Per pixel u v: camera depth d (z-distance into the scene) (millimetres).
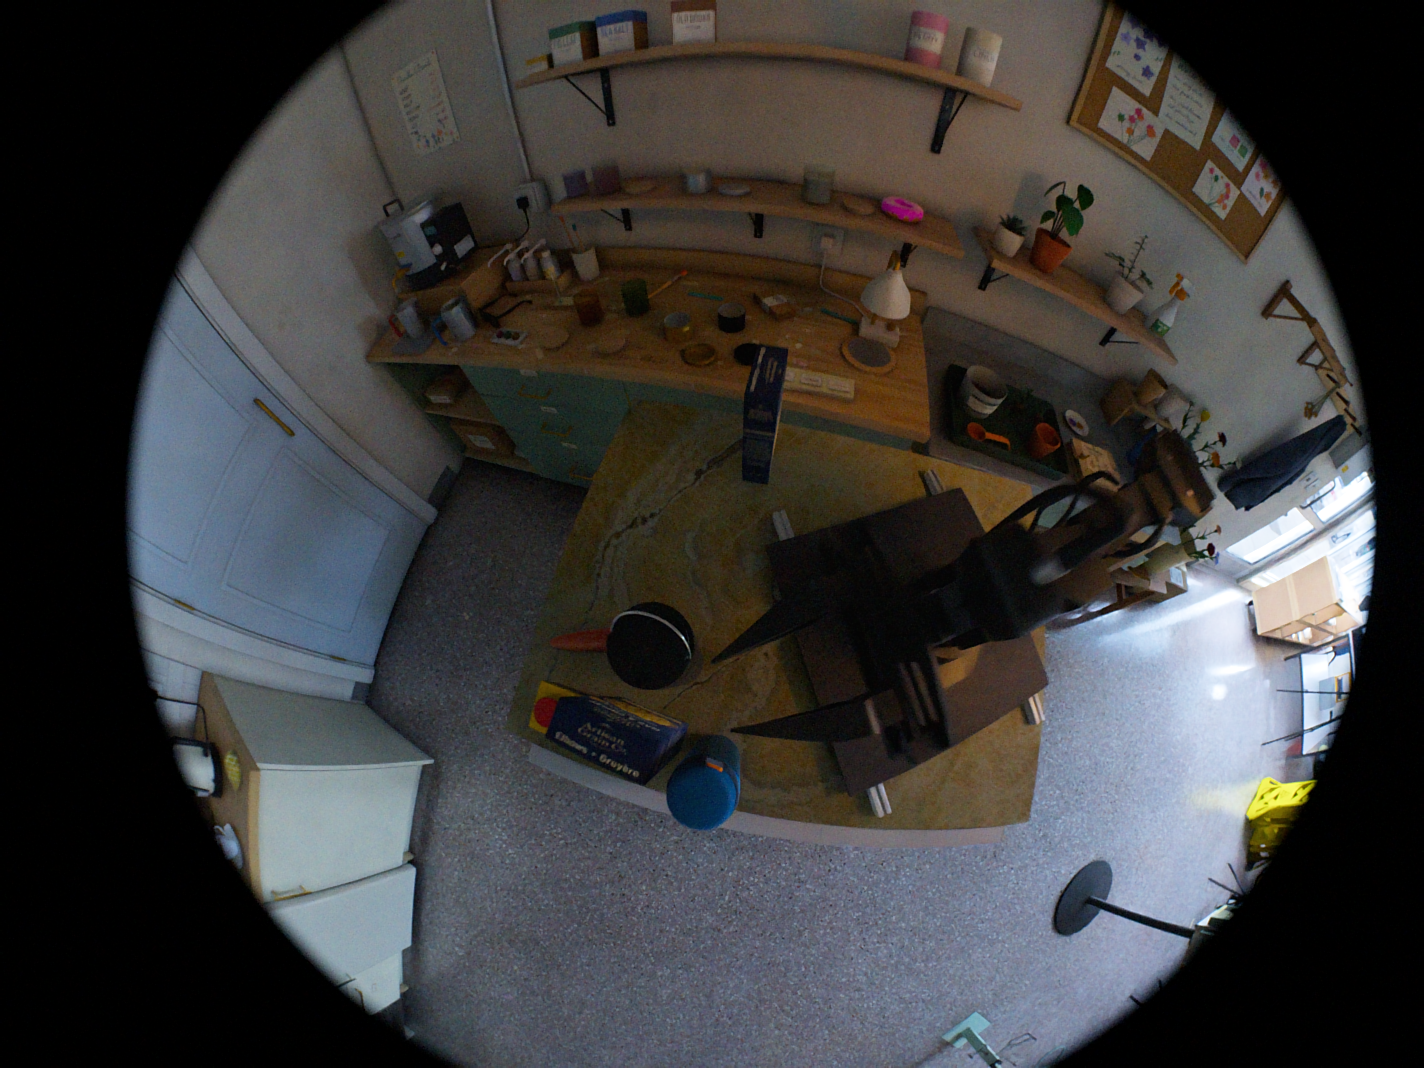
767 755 459
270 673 626
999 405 919
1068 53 226
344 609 1050
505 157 718
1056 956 628
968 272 840
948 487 656
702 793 257
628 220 930
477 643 1332
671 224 935
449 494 1645
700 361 838
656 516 614
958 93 436
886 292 686
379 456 1172
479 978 584
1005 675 479
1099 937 610
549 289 1006
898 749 196
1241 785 752
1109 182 437
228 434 446
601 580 563
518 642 1352
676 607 549
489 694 1244
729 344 885
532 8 299
